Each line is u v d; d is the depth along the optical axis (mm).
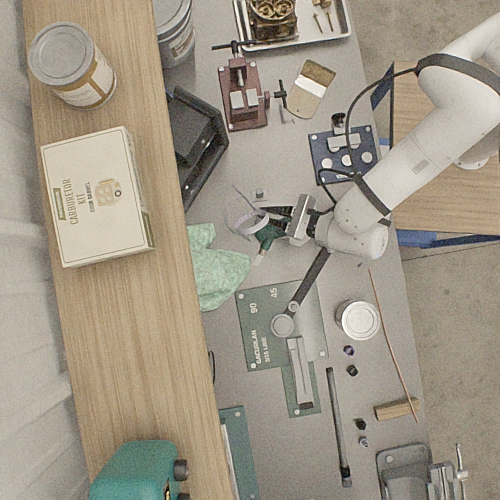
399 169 727
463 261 2031
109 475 494
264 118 1110
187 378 632
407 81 1190
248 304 1094
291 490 1086
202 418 629
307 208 889
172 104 910
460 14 2078
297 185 1116
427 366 2012
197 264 1042
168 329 634
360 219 779
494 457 1996
